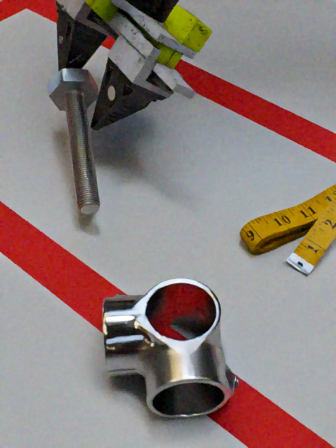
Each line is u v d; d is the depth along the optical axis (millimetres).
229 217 527
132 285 480
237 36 705
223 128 601
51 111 616
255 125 604
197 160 572
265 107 622
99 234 513
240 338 451
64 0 546
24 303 469
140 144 585
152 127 601
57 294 474
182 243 508
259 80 652
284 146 585
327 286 481
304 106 624
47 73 657
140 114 614
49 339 449
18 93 634
